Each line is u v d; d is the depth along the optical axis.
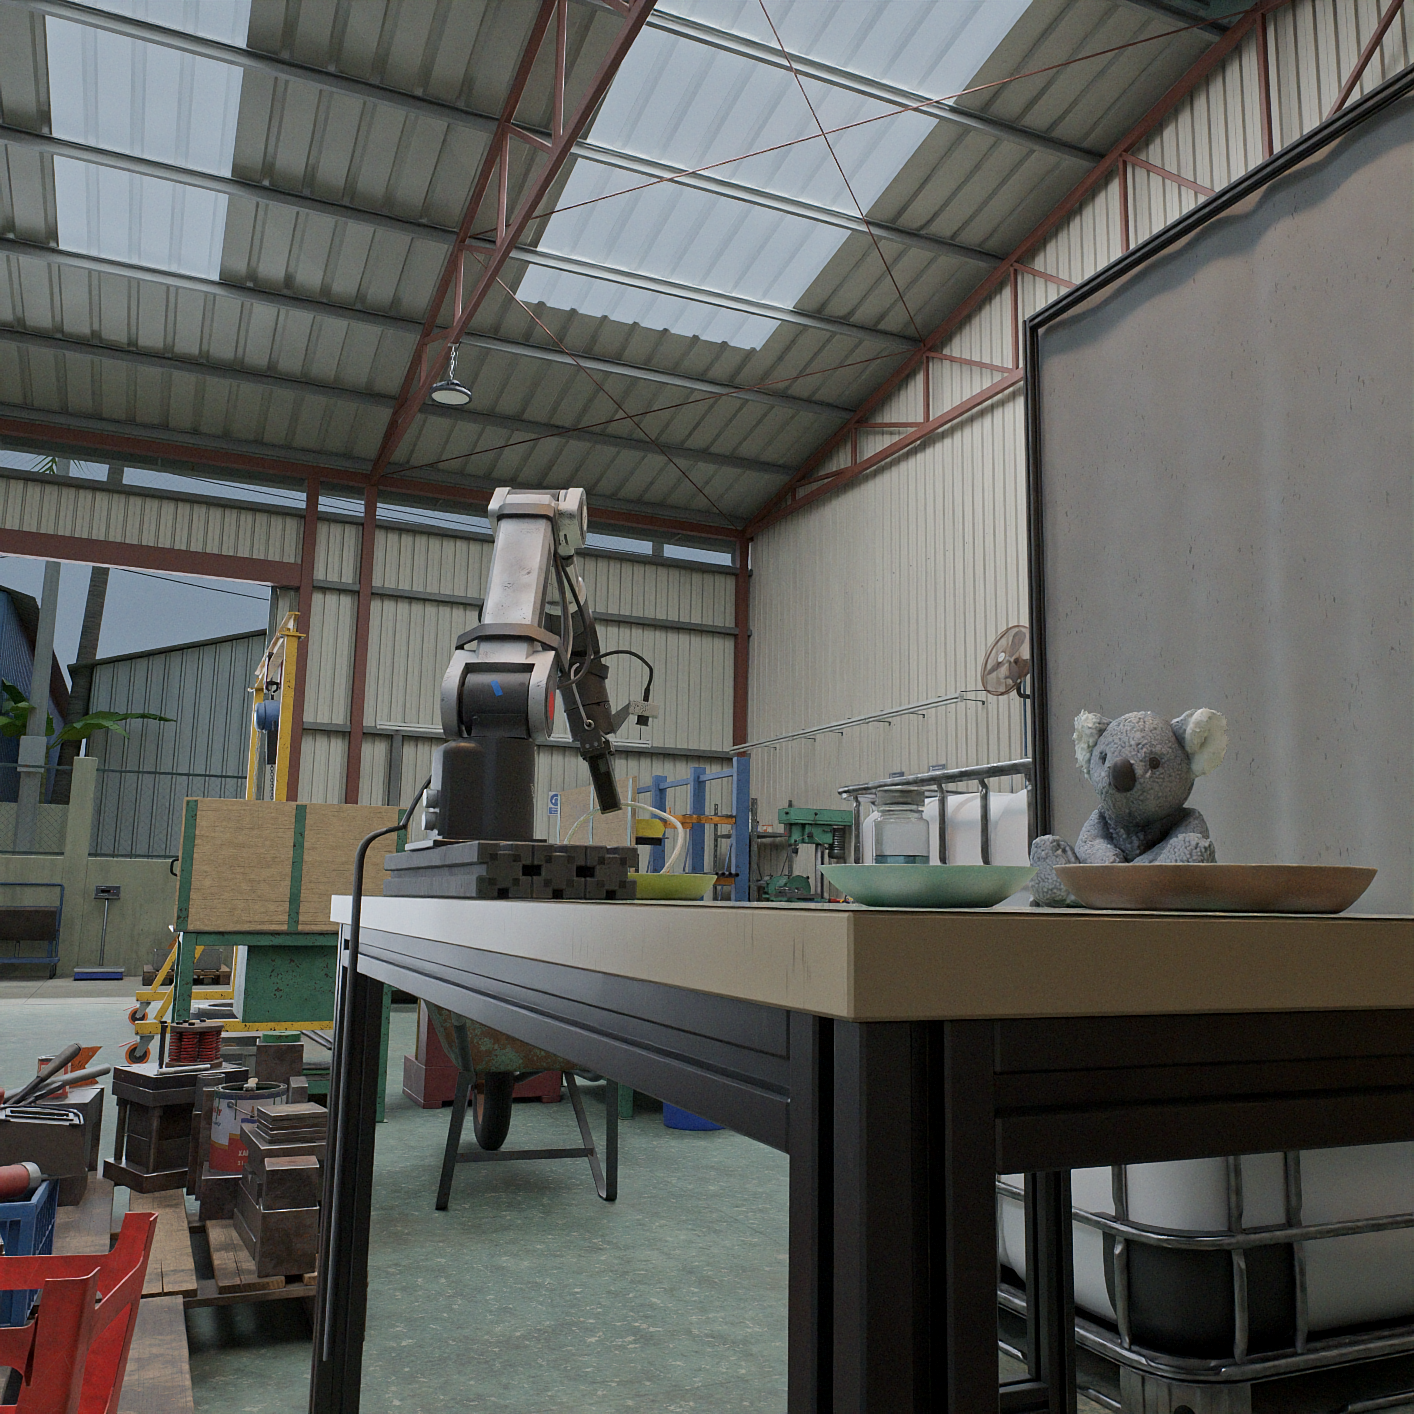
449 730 1.093
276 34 6.927
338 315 9.164
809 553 11.607
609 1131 3.681
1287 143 6.874
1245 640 1.632
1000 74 7.504
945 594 9.552
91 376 9.803
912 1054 0.400
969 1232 0.387
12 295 8.865
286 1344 2.492
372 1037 1.465
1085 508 1.950
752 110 7.653
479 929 0.806
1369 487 1.467
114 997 10.351
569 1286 2.896
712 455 11.488
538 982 0.708
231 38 6.940
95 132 7.540
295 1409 2.180
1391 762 1.411
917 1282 0.390
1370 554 1.458
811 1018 0.411
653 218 8.499
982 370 9.358
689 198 8.338
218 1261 2.580
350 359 9.791
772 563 12.304
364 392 10.214
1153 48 7.390
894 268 9.150
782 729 11.815
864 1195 0.375
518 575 1.179
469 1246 3.211
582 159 7.949
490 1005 0.805
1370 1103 0.460
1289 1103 0.445
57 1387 1.433
